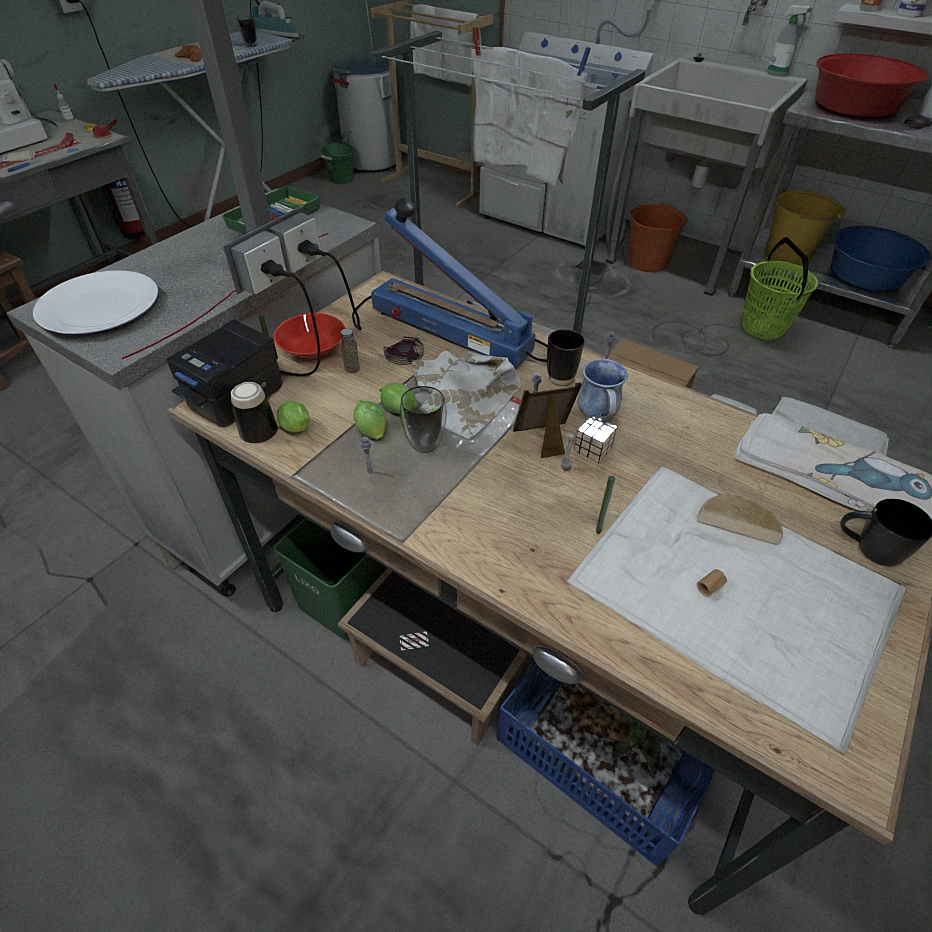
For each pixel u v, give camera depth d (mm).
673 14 2981
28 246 2919
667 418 1314
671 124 2915
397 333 1513
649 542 1087
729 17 2866
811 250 2908
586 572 1043
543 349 1476
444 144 4124
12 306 2962
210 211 3360
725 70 2929
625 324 2963
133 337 1319
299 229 1264
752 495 1170
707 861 1455
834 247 2881
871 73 2603
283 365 1421
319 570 1922
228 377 1220
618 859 1455
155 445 1391
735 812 1527
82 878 1416
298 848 1462
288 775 1572
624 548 1078
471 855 1457
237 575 1976
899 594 1022
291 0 3500
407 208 1354
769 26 2804
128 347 1295
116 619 1864
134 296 1411
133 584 1948
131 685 1726
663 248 3193
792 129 2571
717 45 2956
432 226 3626
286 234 1241
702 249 3478
